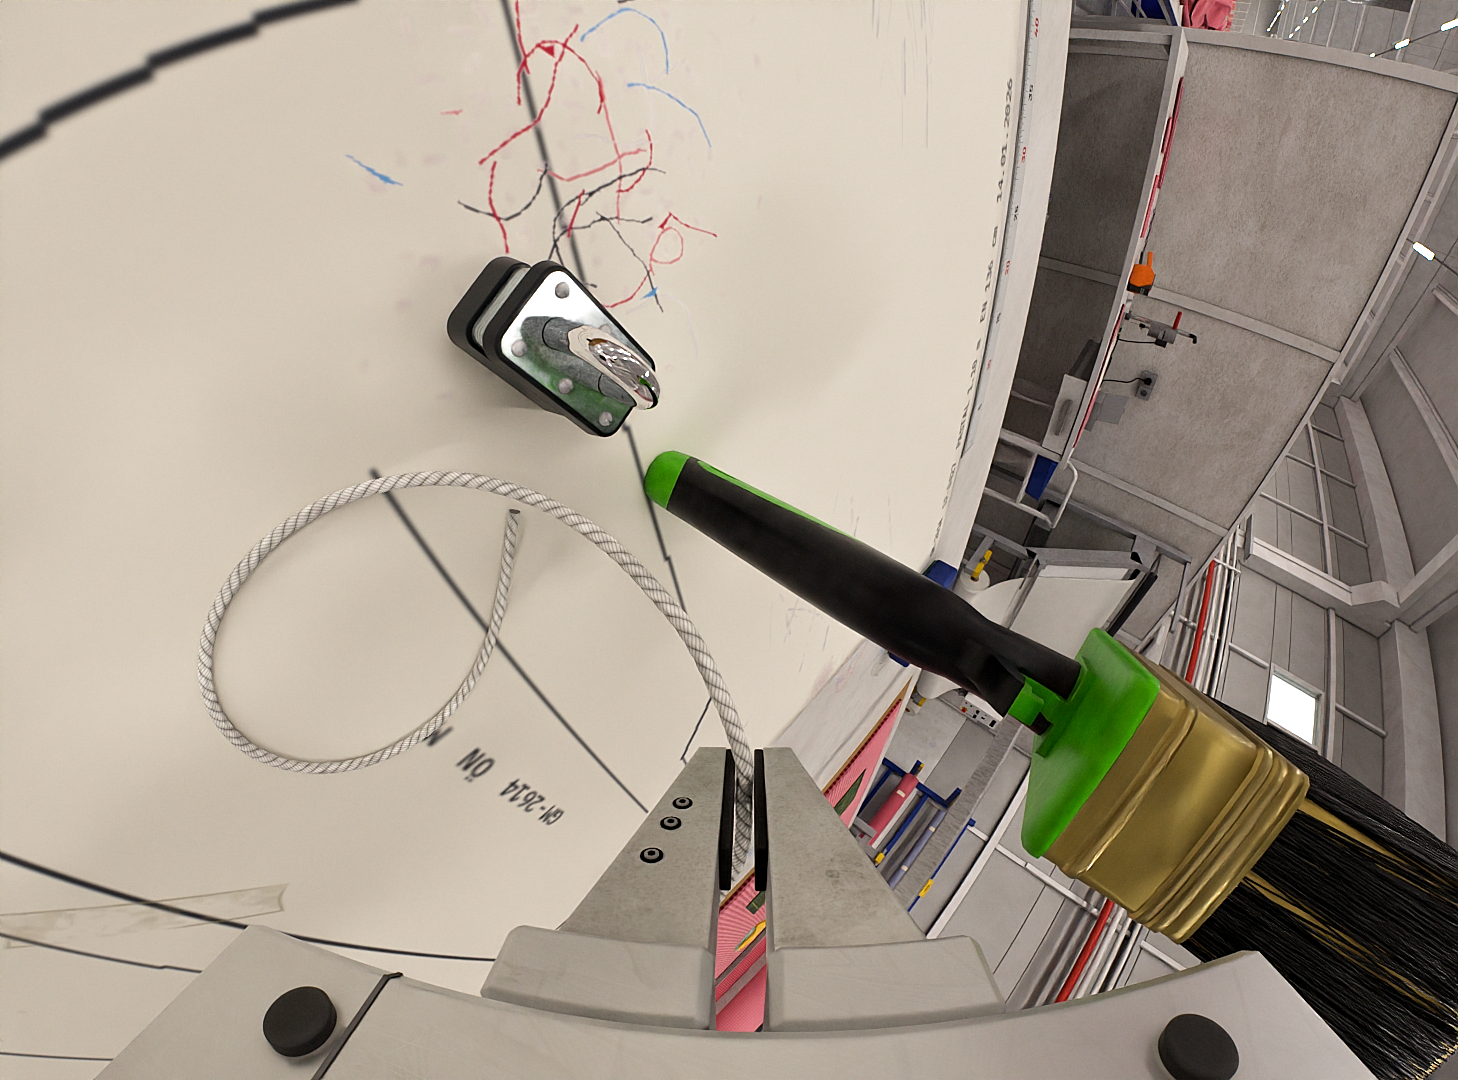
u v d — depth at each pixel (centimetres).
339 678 13.2
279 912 14.2
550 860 27.5
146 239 6.0
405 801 17.1
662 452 19.2
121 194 5.3
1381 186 98.5
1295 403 171.7
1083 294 234.0
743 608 29.8
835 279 21.9
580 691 22.2
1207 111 136.1
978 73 22.4
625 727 26.4
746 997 192.5
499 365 10.1
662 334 16.6
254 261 7.7
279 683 11.8
